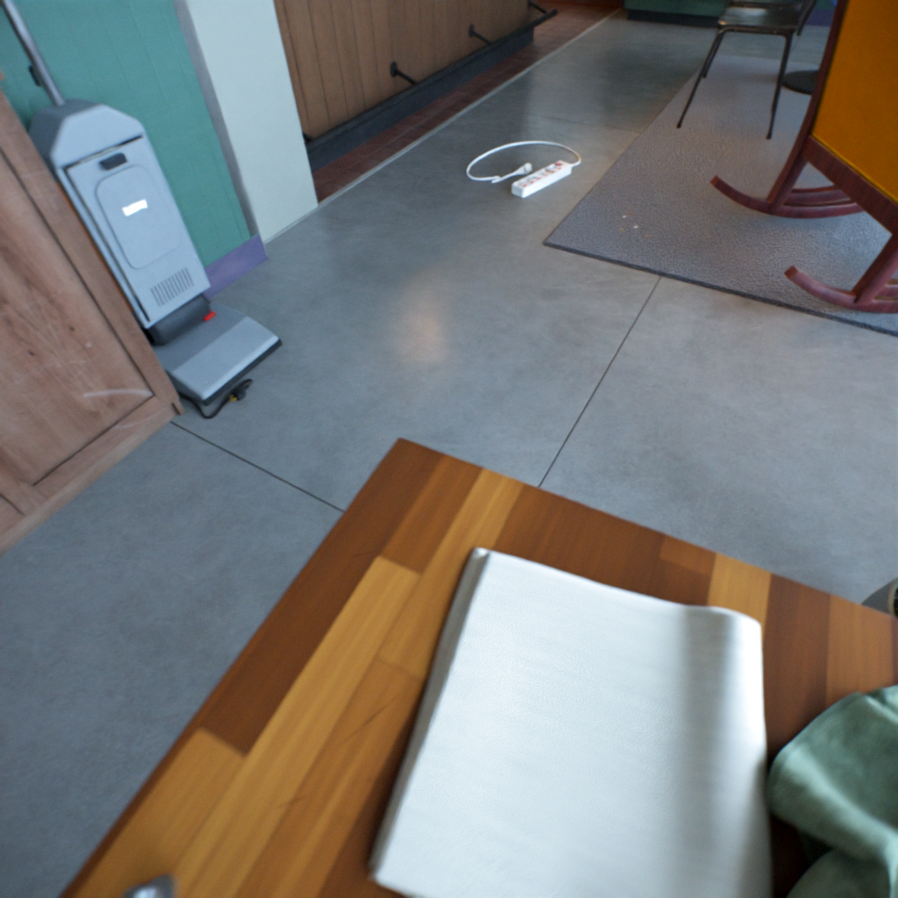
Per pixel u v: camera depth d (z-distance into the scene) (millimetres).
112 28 1393
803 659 344
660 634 352
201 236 1837
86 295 1194
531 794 297
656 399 1546
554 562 395
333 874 281
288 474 1406
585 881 272
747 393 1551
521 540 408
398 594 382
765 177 2435
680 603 371
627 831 285
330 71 2486
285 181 2191
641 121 2956
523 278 1976
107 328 1263
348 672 348
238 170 1866
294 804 302
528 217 2279
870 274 1655
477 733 317
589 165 2602
